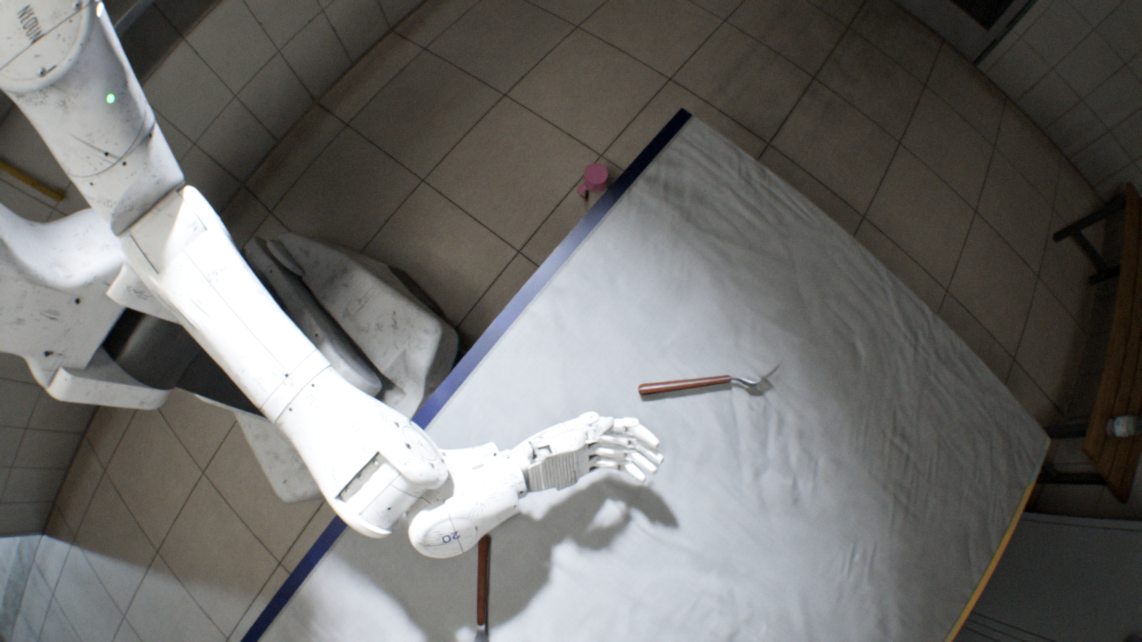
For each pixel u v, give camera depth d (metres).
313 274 1.054
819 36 1.646
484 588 0.575
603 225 0.692
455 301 1.427
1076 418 1.243
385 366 1.007
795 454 0.620
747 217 0.693
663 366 0.649
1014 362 1.355
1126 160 1.256
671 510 0.608
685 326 0.660
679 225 0.691
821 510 0.602
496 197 1.496
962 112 1.581
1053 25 1.172
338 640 0.569
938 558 0.577
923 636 0.549
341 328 1.106
